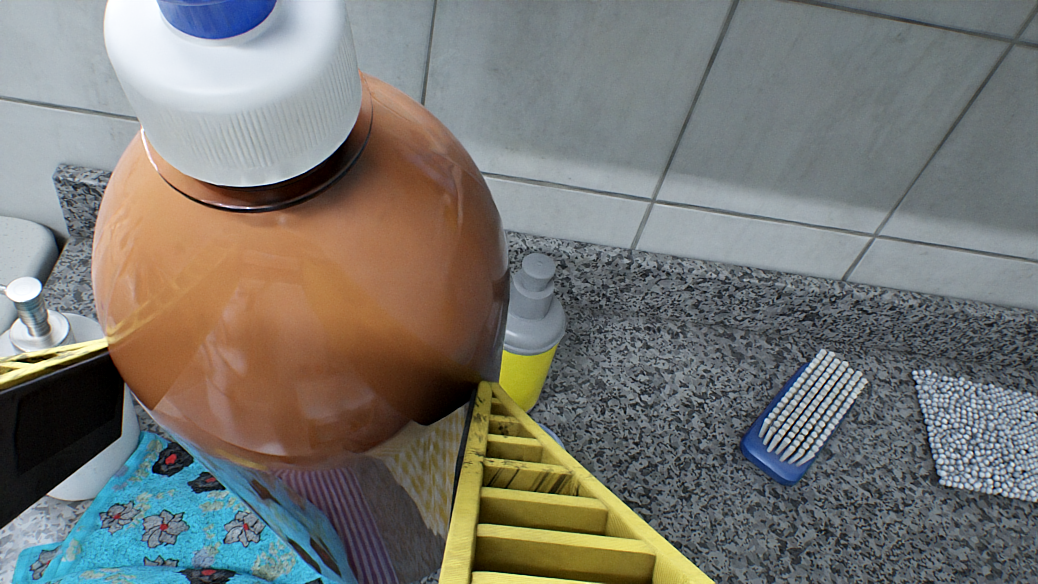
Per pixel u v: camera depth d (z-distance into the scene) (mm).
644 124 668
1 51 632
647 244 768
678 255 778
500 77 639
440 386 155
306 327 134
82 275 724
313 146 116
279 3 107
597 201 731
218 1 94
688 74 633
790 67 626
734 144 681
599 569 95
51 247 744
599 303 798
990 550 717
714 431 742
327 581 525
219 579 520
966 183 706
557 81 640
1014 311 809
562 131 675
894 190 713
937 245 761
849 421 777
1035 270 782
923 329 816
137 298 137
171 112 104
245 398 140
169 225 131
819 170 699
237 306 131
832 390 741
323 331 135
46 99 663
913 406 803
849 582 674
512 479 119
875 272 789
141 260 135
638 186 717
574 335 782
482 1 592
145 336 139
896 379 821
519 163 701
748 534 684
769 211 735
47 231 752
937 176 701
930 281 797
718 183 712
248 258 129
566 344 773
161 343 138
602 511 107
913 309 795
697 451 726
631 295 789
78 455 156
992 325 809
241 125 106
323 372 138
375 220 135
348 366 139
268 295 131
